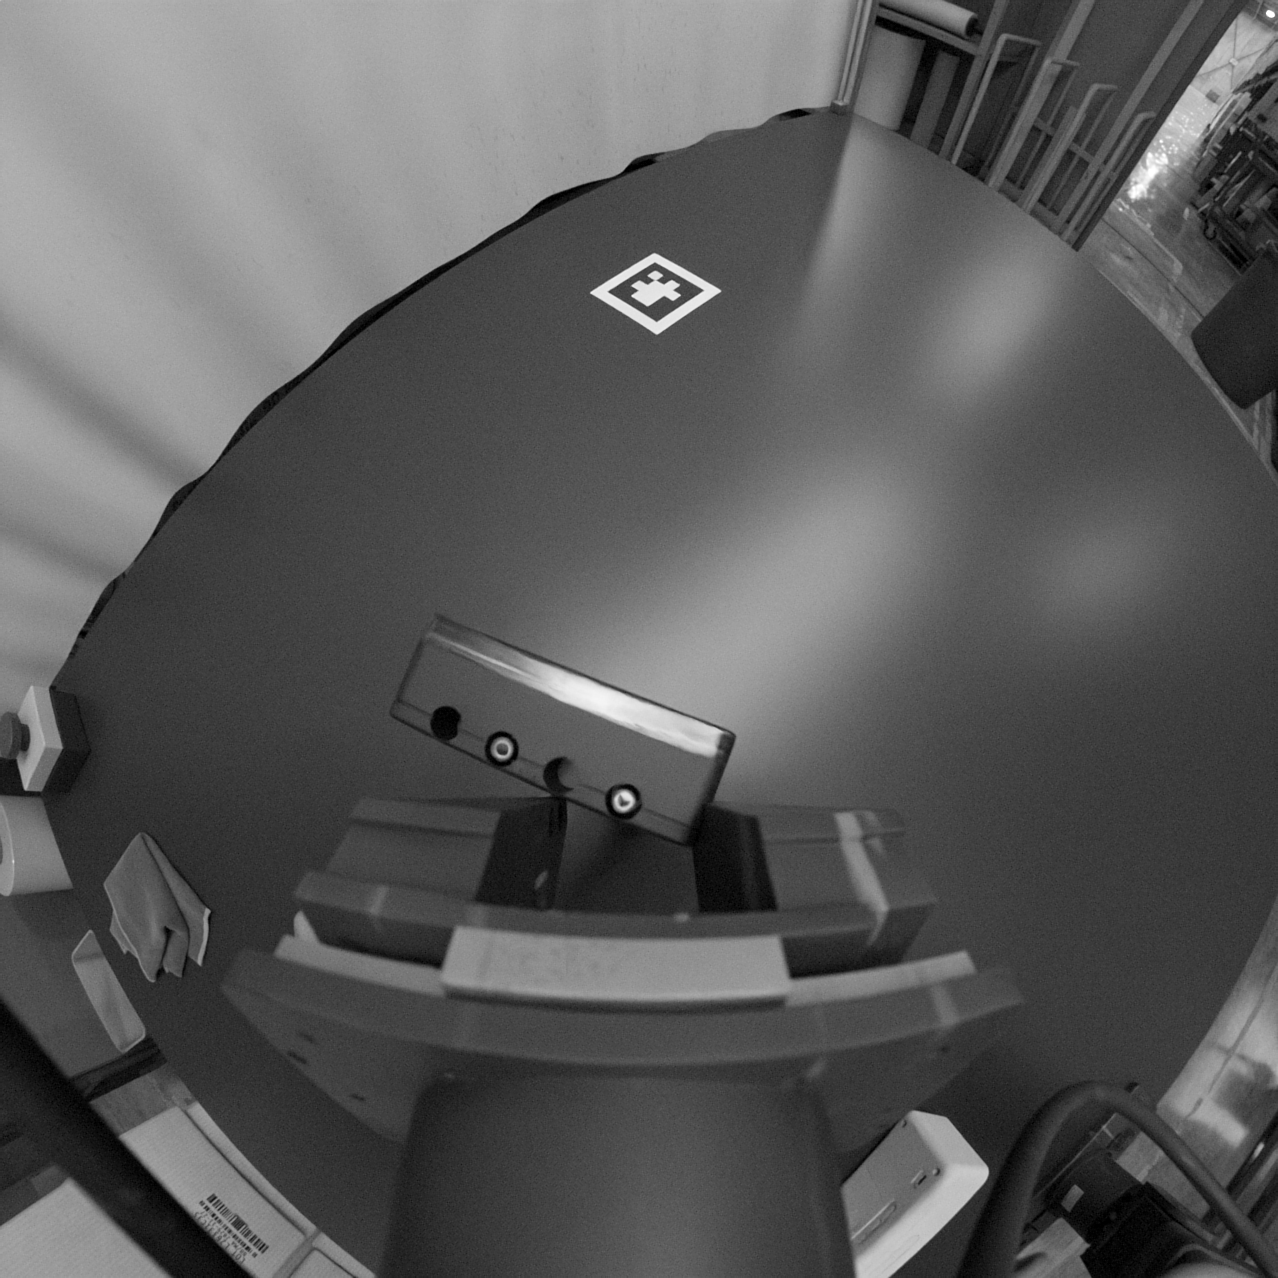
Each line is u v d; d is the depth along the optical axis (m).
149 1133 0.280
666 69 0.307
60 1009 0.520
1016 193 1.348
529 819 0.102
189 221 0.184
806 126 0.425
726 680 0.281
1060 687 0.269
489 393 0.333
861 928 0.055
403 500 0.317
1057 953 0.228
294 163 0.211
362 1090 0.052
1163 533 0.288
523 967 0.051
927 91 1.072
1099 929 0.227
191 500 0.333
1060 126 0.903
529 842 0.101
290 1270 0.260
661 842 0.263
